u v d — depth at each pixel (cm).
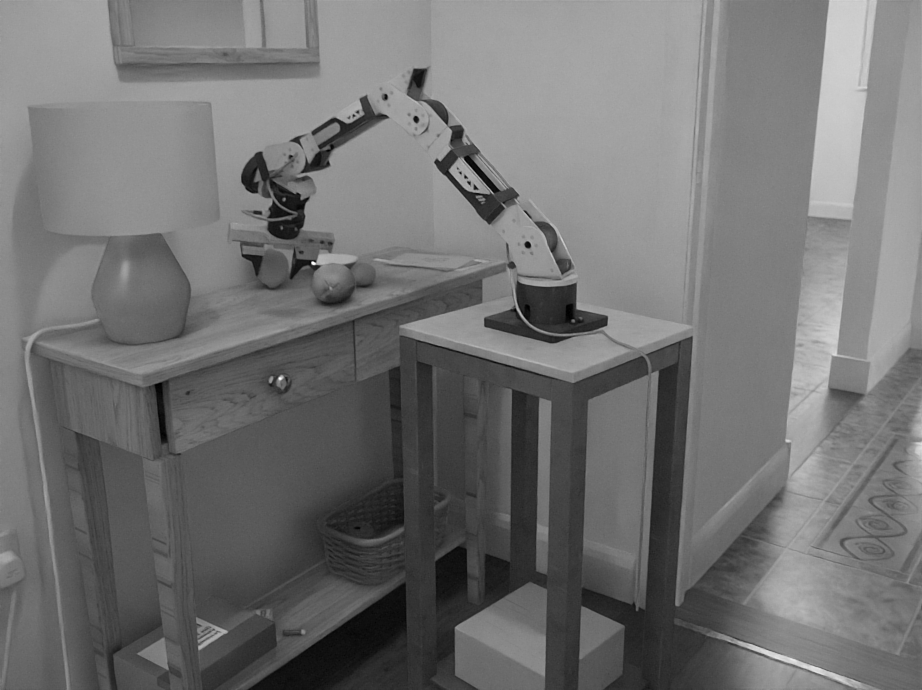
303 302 164.4
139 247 138.3
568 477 131.6
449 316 155.1
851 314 349.0
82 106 144.4
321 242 170.7
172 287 140.2
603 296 204.0
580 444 131.7
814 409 336.5
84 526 152.2
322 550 212.8
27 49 139.3
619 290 201.4
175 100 161.6
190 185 133.2
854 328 349.6
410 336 148.5
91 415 143.1
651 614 162.4
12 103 138.8
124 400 136.8
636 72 187.7
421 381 150.7
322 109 190.3
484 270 191.0
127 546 168.8
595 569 220.7
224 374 142.2
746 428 243.3
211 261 173.7
